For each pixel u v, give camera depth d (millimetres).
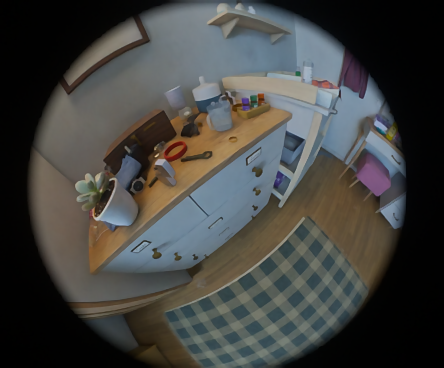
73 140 227
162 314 593
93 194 122
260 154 349
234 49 379
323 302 361
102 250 188
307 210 864
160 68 307
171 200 220
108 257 175
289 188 696
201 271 825
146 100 381
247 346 318
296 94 276
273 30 250
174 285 554
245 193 467
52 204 139
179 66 346
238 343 354
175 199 223
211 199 333
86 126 249
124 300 212
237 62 459
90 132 279
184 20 151
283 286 587
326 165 1029
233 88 493
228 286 705
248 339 365
